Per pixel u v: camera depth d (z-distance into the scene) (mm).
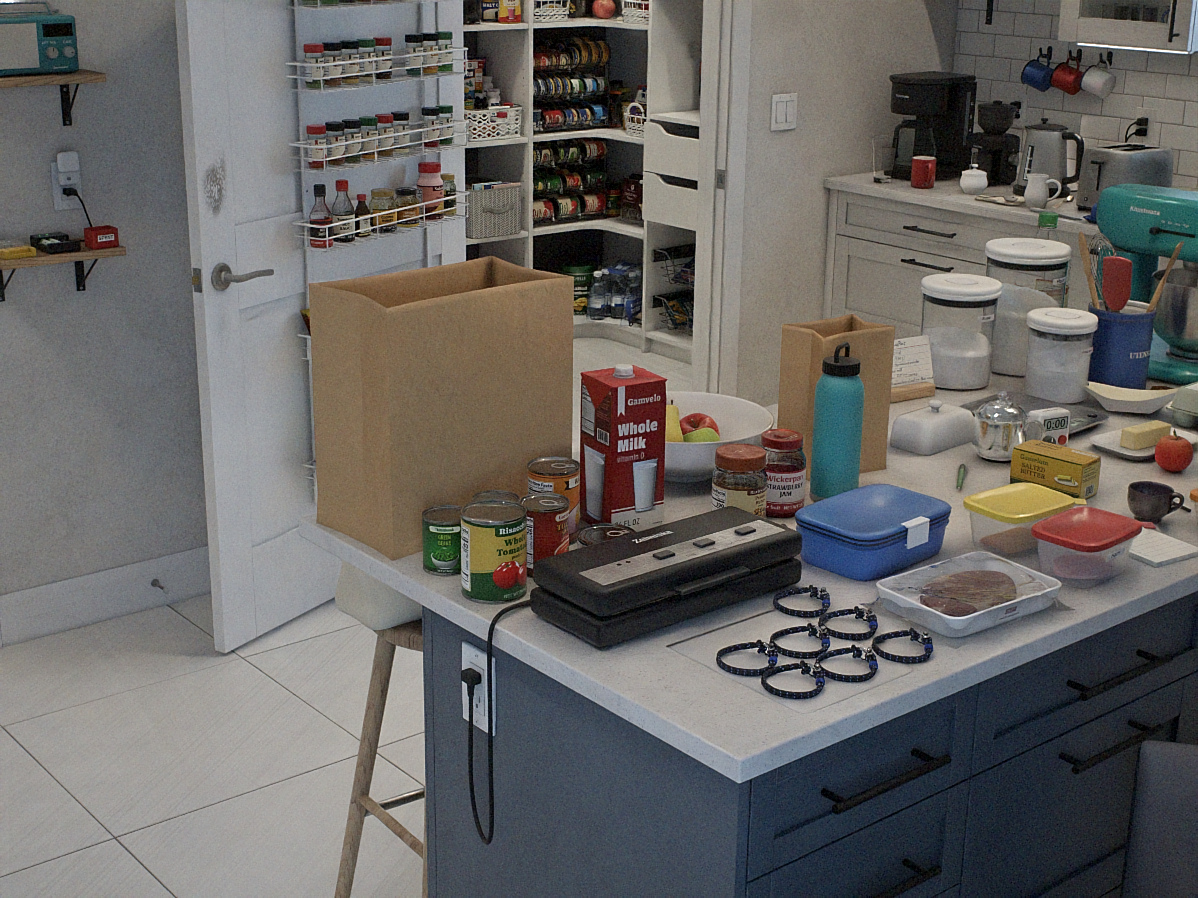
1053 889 2384
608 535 2370
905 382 3187
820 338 2636
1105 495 2665
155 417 4357
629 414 2414
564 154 7026
